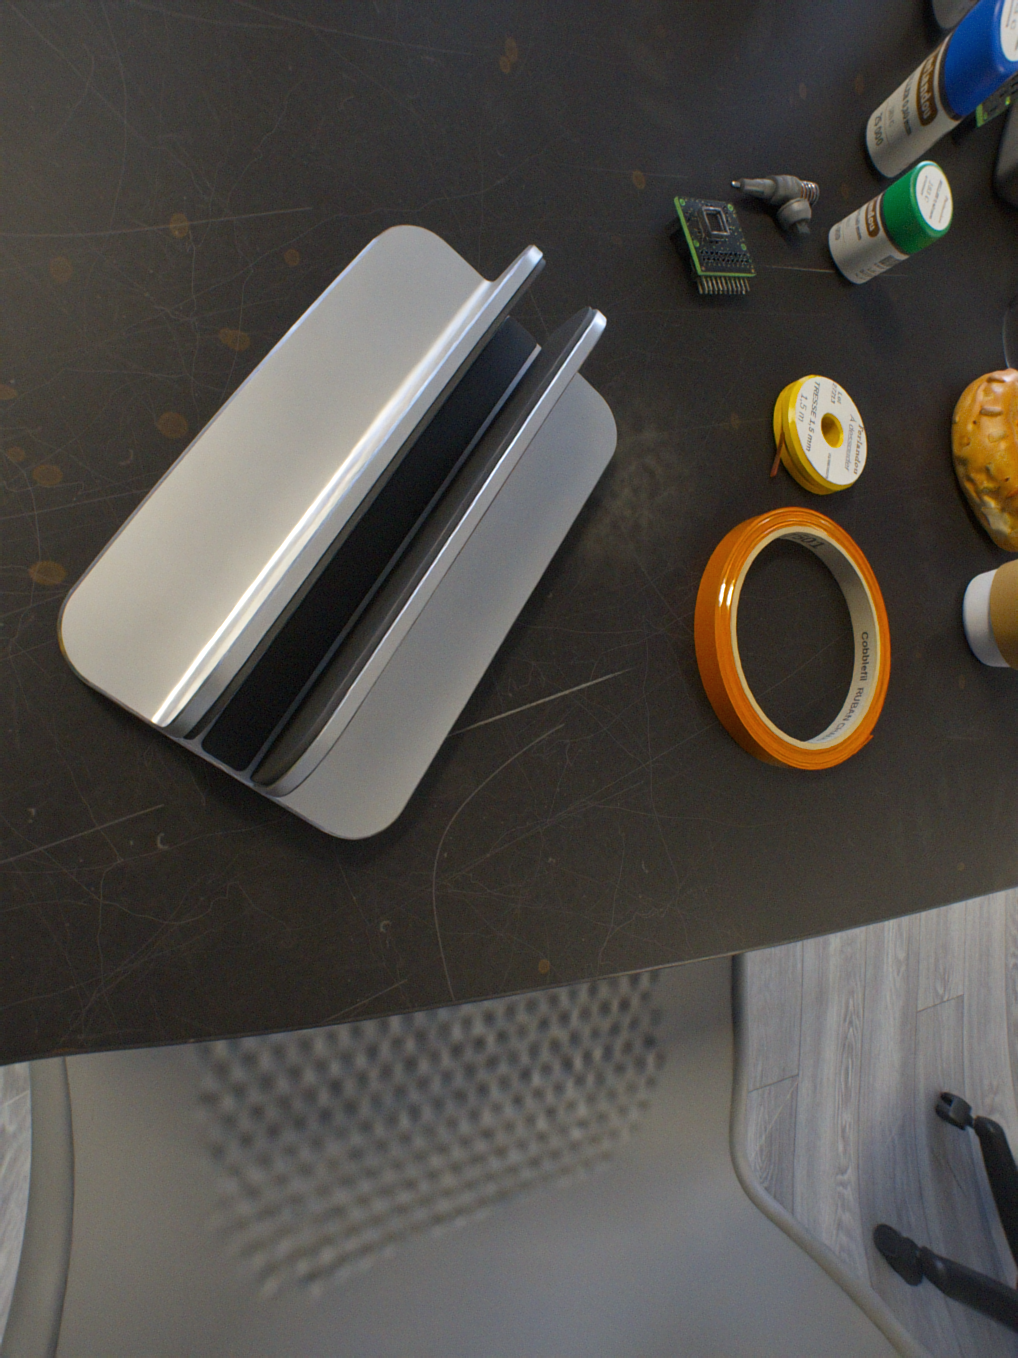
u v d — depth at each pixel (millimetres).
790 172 296
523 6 234
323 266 195
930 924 1516
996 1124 1435
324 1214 435
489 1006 502
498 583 201
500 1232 488
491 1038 505
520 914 210
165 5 180
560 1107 523
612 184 247
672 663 244
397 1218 462
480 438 196
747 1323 469
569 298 233
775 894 259
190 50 181
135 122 174
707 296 264
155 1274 377
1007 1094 1628
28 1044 151
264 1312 409
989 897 1640
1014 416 321
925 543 319
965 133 354
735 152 280
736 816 253
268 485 173
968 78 293
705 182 270
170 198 176
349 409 184
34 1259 344
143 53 176
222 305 181
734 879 250
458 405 201
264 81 190
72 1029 155
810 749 258
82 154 168
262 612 140
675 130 264
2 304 157
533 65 234
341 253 198
